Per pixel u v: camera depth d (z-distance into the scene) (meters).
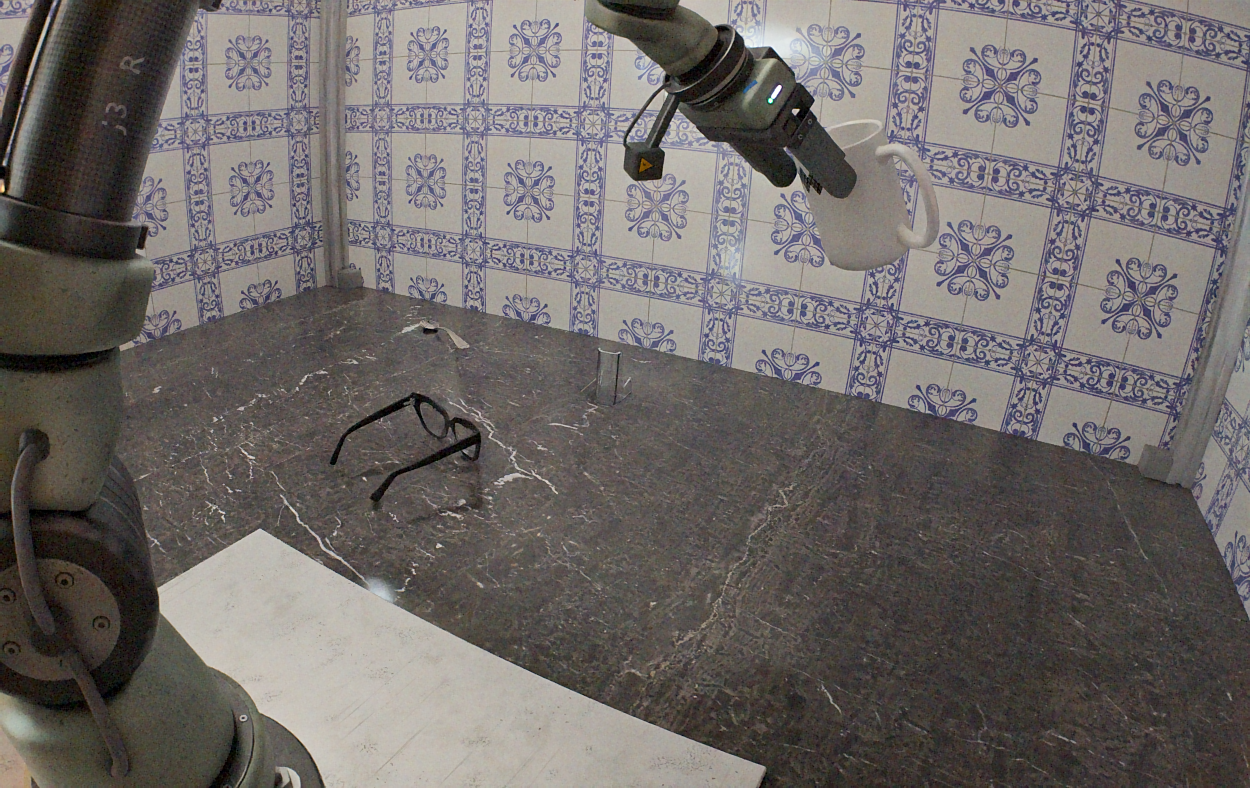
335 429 0.812
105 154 0.174
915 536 0.680
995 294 0.879
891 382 0.987
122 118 0.175
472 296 1.282
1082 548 0.660
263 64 1.111
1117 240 0.778
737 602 0.577
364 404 0.884
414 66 1.175
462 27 1.105
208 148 1.063
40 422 0.174
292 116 1.210
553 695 0.455
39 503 0.173
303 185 1.285
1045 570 0.624
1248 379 0.665
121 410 0.210
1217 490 0.696
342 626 0.493
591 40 1.015
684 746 0.420
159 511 0.611
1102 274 0.801
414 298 1.343
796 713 0.461
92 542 0.188
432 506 0.679
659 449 0.827
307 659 0.455
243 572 0.533
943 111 0.831
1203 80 0.656
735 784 0.392
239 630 0.470
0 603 0.167
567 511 0.692
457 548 0.619
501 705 0.441
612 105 1.037
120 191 0.185
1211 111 0.664
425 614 0.533
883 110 0.867
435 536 0.633
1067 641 0.525
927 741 0.433
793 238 0.984
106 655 0.199
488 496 0.706
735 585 0.598
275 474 0.703
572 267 1.165
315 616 0.499
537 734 0.421
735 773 0.400
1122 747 0.409
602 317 1.171
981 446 0.884
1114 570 0.621
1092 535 0.683
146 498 0.628
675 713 0.459
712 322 1.085
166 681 0.234
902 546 0.663
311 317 1.204
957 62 0.801
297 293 1.342
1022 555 0.649
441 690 0.447
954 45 0.794
